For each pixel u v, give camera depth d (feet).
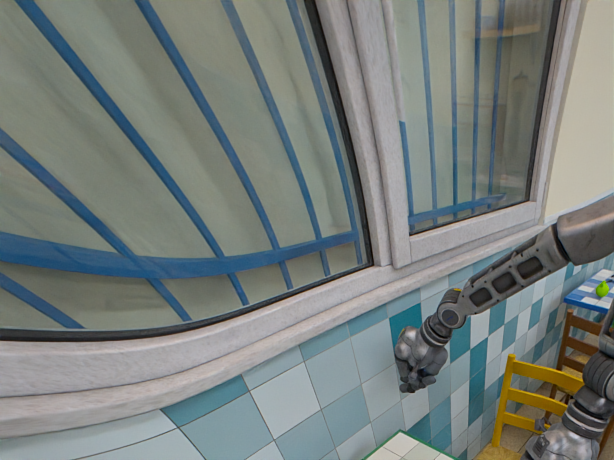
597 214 2.003
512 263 2.305
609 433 5.961
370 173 2.580
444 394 4.770
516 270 2.338
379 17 2.399
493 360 5.642
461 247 3.848
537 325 6.640
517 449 6.971
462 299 2.611
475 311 2.666
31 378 1.829
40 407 1.801
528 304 5.867
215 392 2.223
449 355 4.458
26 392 1.840
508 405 7.190
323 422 3.148
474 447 6.575
